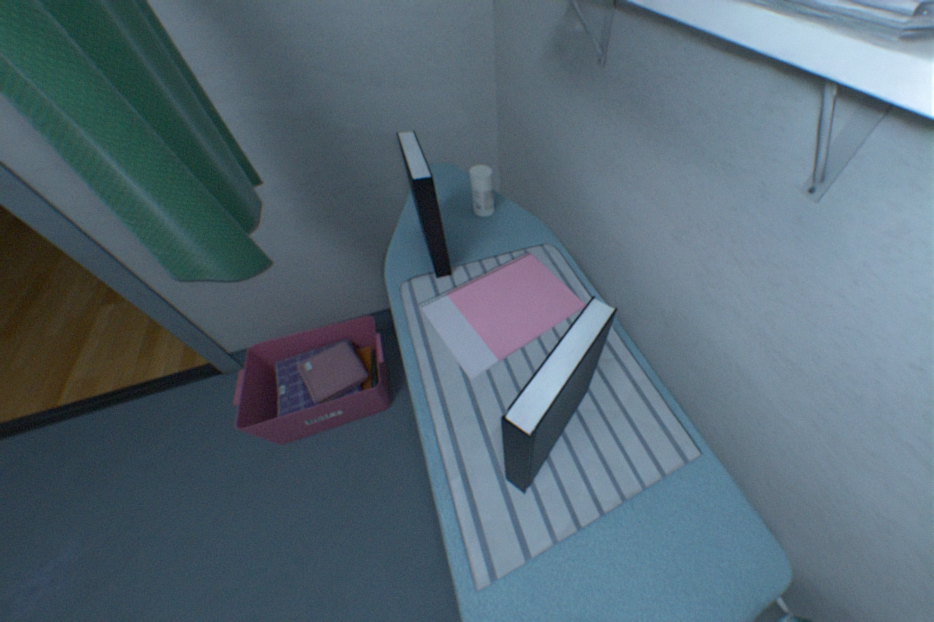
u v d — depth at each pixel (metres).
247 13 0.753
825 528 0.452
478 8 0.929
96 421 1.236
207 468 1.170
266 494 1.135
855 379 0.368
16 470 1.120
